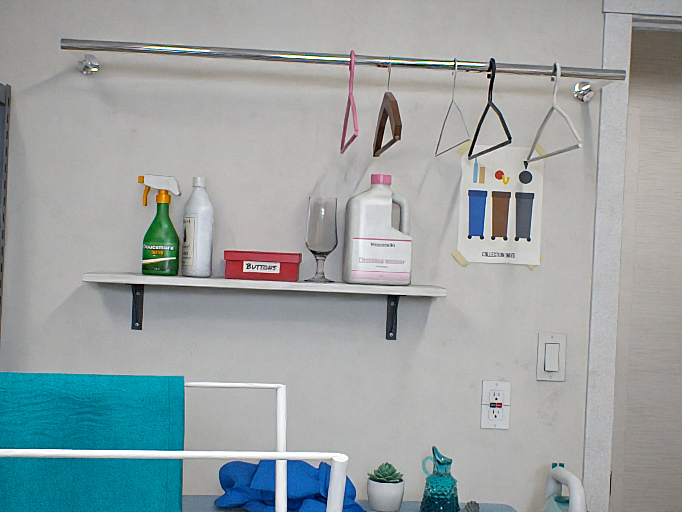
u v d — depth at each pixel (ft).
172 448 4.201
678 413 12.548
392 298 8.273
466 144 8.304
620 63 8.337
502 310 8.348
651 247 12.503
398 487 7.708
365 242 7.770
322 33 8.234
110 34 8.132
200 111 8.182
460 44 8.302
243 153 8.207
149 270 7.773
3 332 8.109
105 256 8.150
